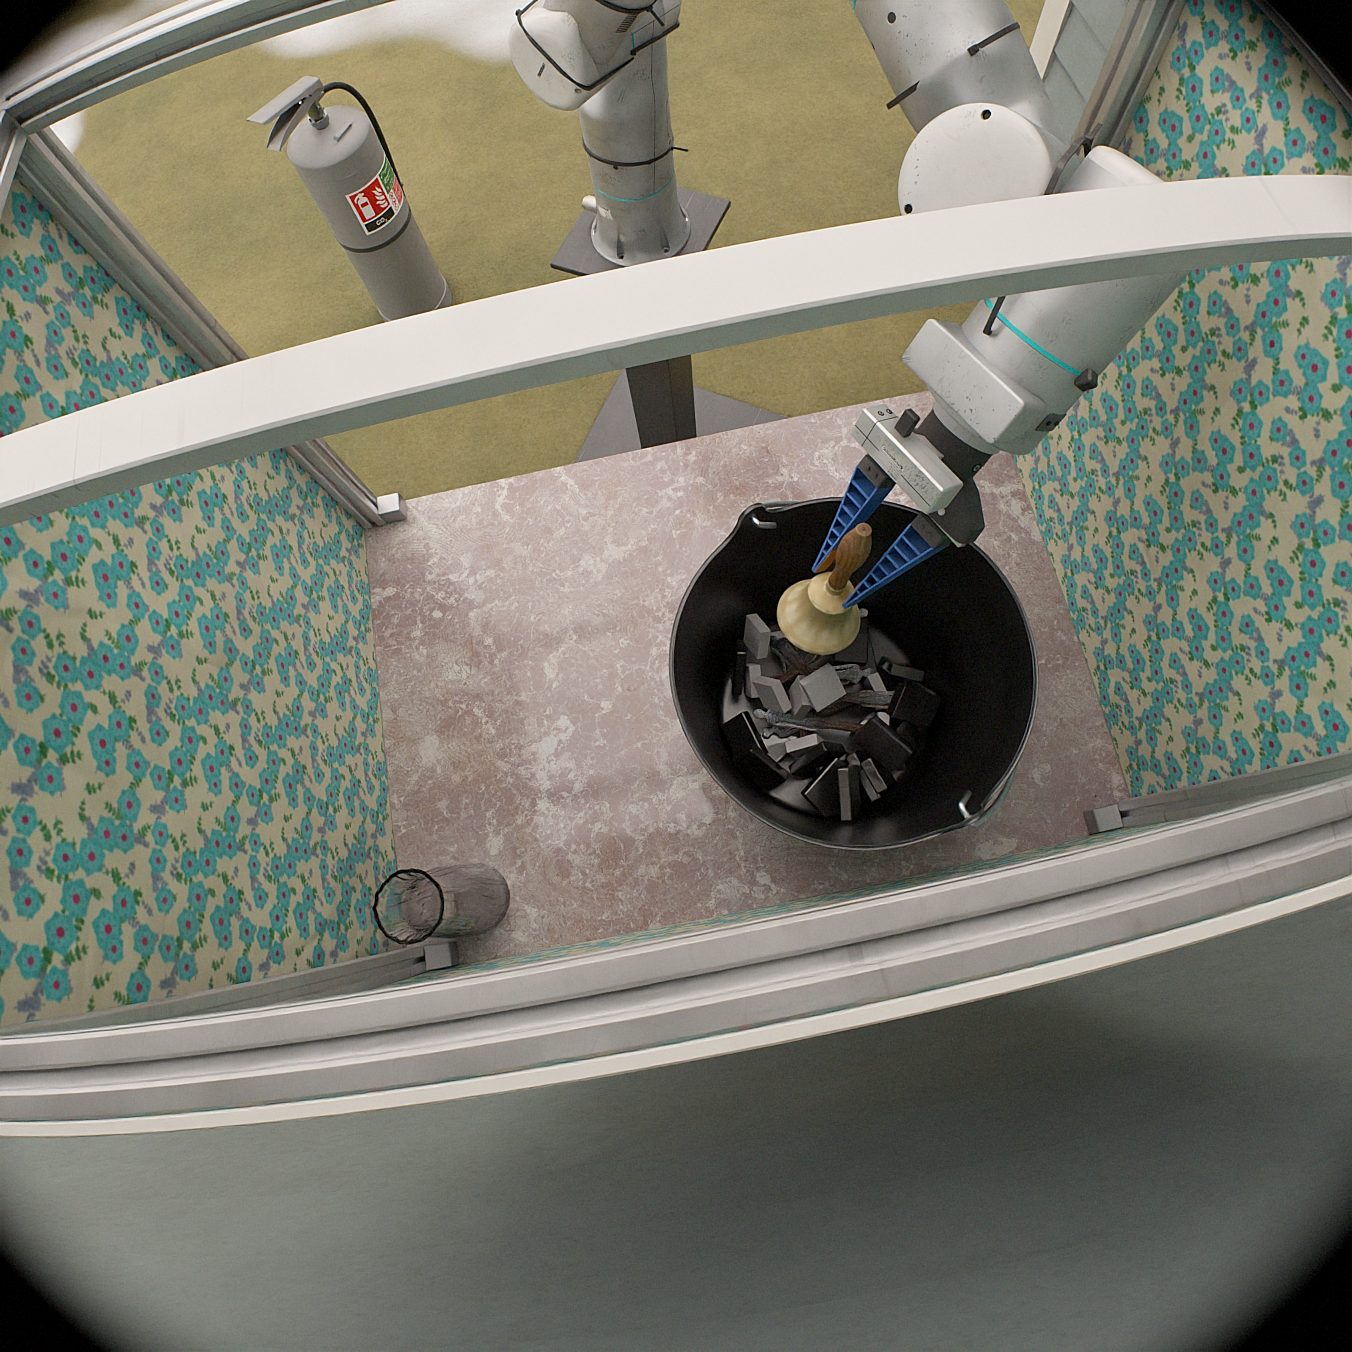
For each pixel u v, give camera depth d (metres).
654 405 1.612
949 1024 1.022
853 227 0.285
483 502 1.016
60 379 0.482
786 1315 0.407
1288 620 0.560
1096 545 0.824
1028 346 0.486
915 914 0.235
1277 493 0.544
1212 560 0.638
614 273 0.287
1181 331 0.608
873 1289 0.434
